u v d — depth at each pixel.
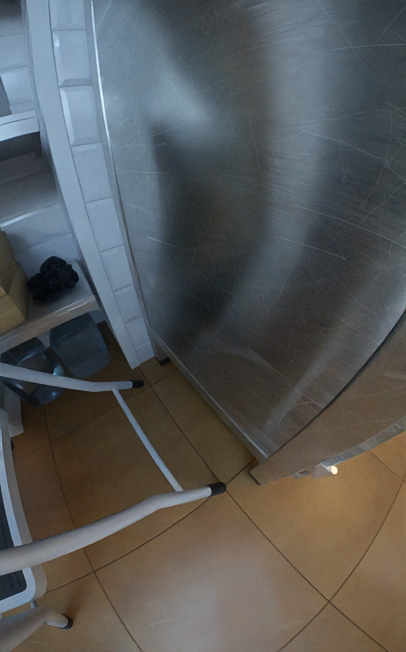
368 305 0.085
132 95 0.143
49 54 0.125
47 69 0.140
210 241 0.168
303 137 0.070
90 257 0.368
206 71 0.080
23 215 0.444
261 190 0.106
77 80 0.175
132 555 0.269
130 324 0.528
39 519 0.297
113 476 0.391
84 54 0.150
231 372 0.246
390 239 0.064
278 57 0.051
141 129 0.163
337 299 0.099
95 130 0.242
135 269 0.395
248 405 0.247
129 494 0.363
